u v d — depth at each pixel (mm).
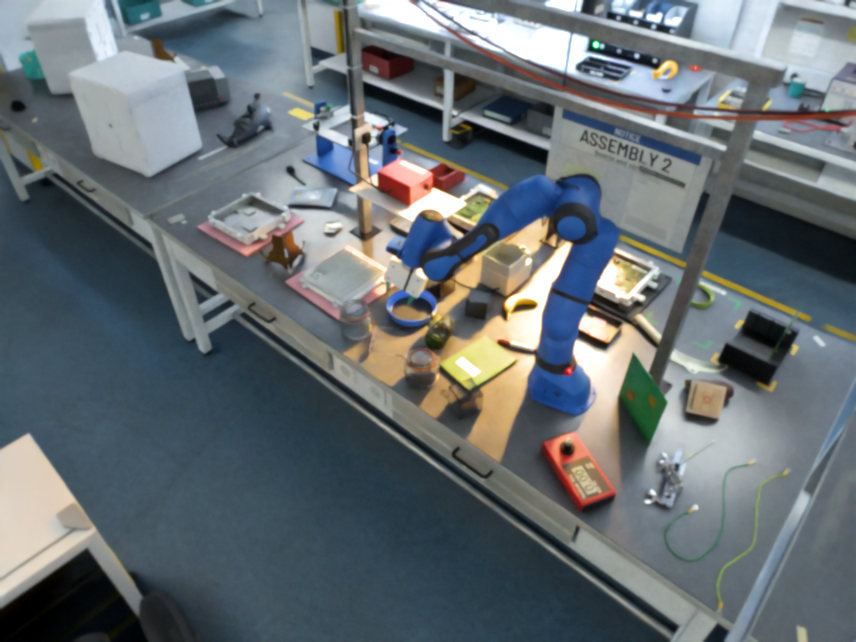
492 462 1837
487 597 2374
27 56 3945
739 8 3814
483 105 5130
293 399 3097
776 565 2279
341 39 6077
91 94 2884
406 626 2295
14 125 3461
